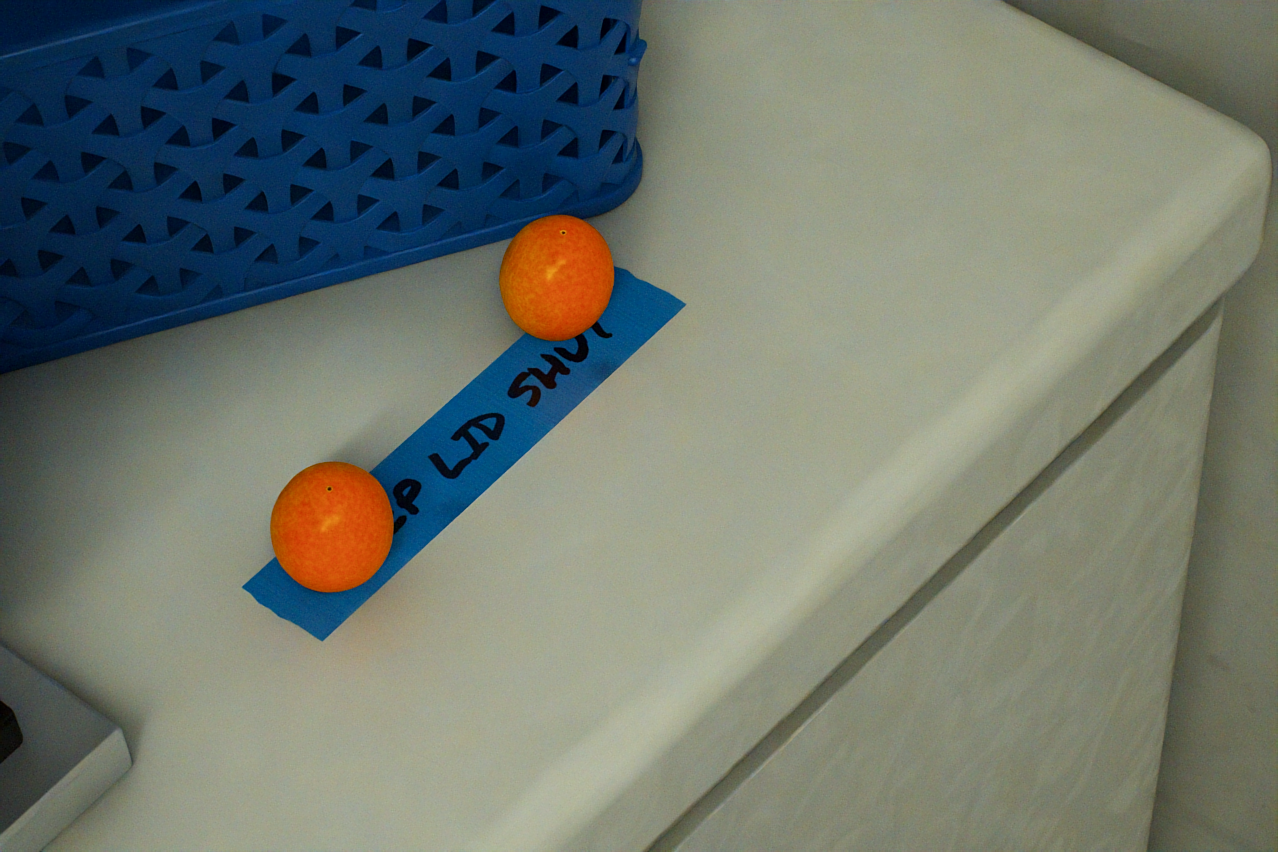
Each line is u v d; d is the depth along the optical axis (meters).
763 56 0.883
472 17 0.767
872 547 0.761
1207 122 0.853
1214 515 1.099
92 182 0.765
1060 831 1.011
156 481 0.776
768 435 0.776
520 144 0.809
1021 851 0.988
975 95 0.866
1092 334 0.808
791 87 0.873
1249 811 1.201
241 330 0.814
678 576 0.744
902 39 0.885
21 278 0.784
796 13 0.896
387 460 0.776
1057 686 0.934
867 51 0.882
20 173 0.754
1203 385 0.904
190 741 0.716
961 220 0.829
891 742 0.846
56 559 0.759
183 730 0.718
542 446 0.778
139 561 0.757
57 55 0.728
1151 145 0.847
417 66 0.773
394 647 0.733
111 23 0.729
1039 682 0.919
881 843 0.880
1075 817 1.016
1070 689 0.945
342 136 0.782
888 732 0.840
